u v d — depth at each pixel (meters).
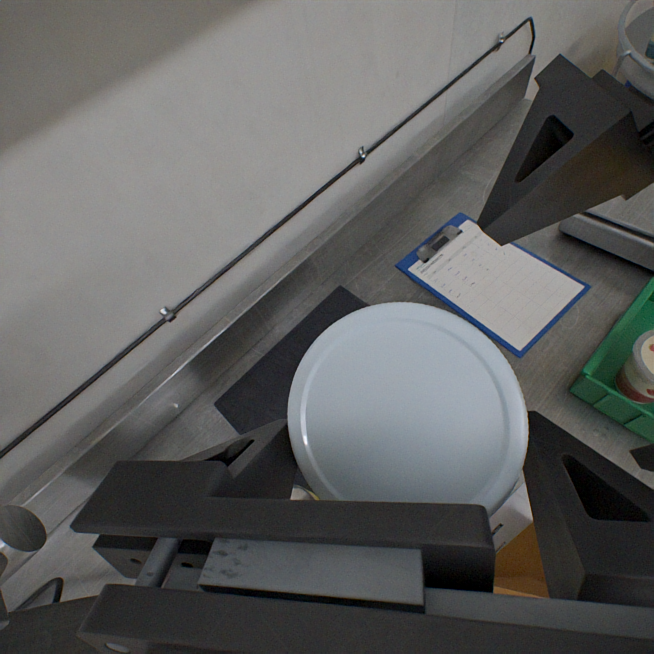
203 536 0.073
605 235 0.531
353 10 0.457
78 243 0.383
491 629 0.050
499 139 0.729
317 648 0.053
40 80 0.296
